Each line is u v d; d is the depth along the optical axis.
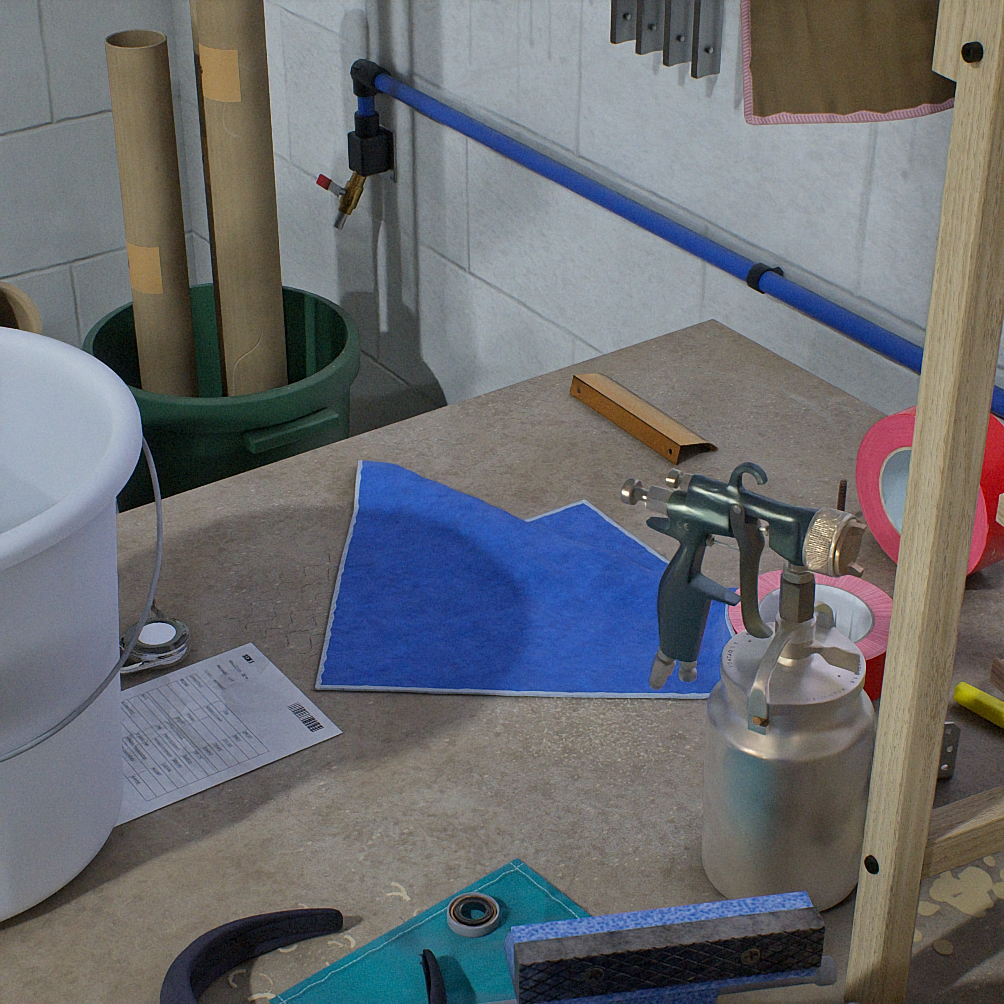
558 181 2.196
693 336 1.812
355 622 1.413
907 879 1.030
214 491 1.575
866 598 1.373
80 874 1.189
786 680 1.098
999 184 0.828
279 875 1.188
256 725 1.312
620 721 1.317
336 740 1.300
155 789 1.256
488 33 2.286
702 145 2.022
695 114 2.016
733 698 1.111
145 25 2.958
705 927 0.892
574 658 1.374
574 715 1.323
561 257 2.300
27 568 1.027
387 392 2.766
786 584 1.083
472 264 2.471
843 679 1.100
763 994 1.104
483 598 1.439
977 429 0.893
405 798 1.250
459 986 1.107
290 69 2.717
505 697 1.340
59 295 3.070
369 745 1.296
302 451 2.390
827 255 1.913
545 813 1.237
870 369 1.911
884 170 1.813
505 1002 0.977
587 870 1.192
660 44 1.949
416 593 1.445
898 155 1.793
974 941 1.139
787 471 1.601
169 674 1.362
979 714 1.316
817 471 1.601
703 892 1.175
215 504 1.558
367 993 1.102
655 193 2.112
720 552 1.497
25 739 1.082
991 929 1.148
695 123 2.021
